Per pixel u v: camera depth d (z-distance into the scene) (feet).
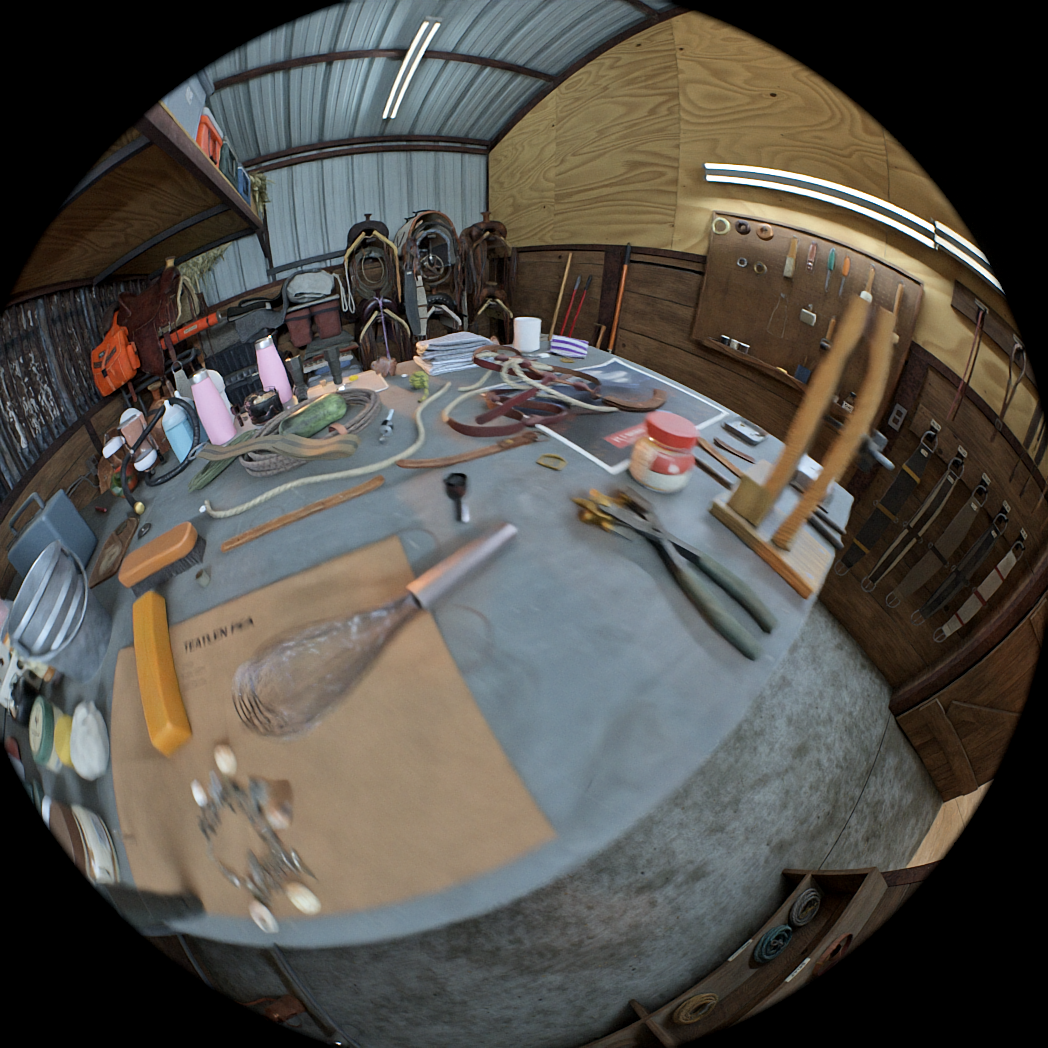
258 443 1.350
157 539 0.814
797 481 1.309
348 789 0.484
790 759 2.355
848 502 1.252
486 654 0.758
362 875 0.342
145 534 1.017
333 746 0.551
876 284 1.381
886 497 2.444
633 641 0.775
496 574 0.938
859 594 3.242
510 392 1.944
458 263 7.143
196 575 0.815
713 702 0.630
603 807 0.485
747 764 2.492
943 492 1.447
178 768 0.382
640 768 0.540
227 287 5.567
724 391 4.801
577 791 0.516
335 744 0.555
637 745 0.580
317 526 1.074
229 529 1.057
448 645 0.773
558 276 7.095
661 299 5.017
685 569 0.869
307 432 1.496
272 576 0.901
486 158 6.358
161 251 2.563
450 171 6.335
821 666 3.192
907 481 2.039
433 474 1.296
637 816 0.460
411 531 1.061
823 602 3.996
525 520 1.103
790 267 2.456
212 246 4.139
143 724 0.420
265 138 2.303
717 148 1.941
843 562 3.382
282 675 0.657
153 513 1.139
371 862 0.369
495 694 0.684
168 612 0.737
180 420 1.350
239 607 0.787
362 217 6.426
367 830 0.423
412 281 6.911
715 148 1.968
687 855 1.849
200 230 2.943
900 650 2.359
